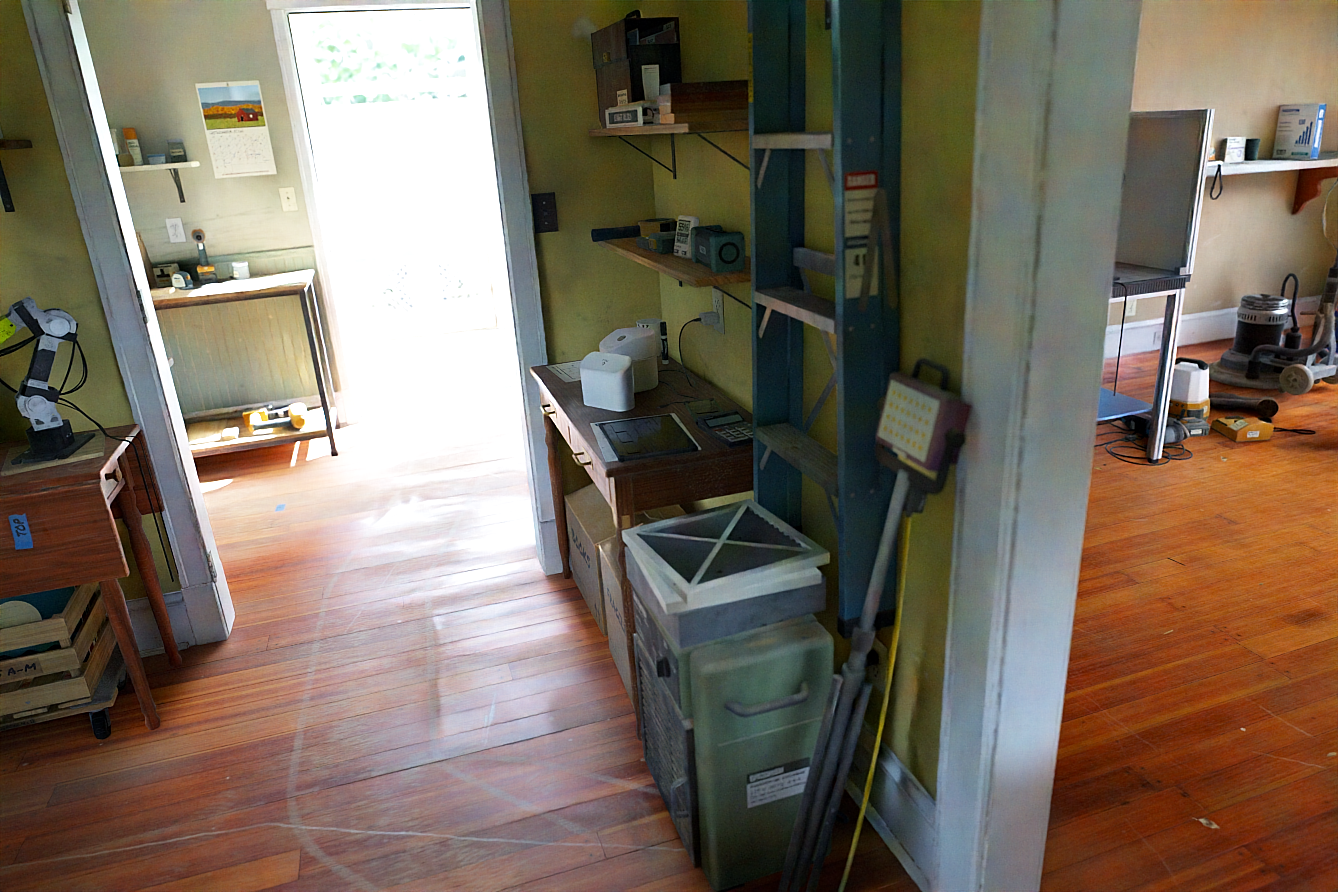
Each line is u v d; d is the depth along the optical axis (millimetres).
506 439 4397
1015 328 1213
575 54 2547
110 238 2310
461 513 3563
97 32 3902
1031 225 1160
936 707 1617
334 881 1808
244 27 4075
